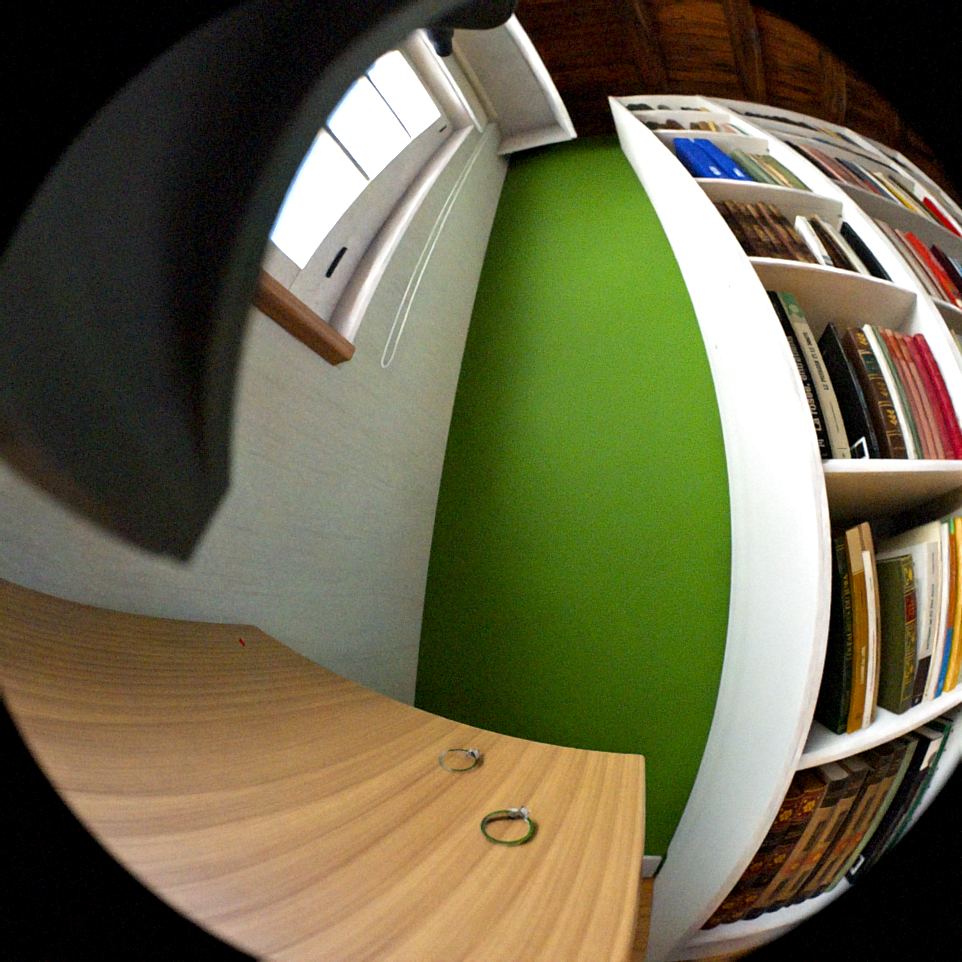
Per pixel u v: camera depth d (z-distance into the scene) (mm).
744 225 335
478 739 154
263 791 63
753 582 336
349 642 430
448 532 646
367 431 492
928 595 122
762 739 193
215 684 126
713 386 534
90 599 118
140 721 56
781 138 354
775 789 126
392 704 186
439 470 687
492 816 81
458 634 574
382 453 525
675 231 574
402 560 566
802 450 225
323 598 397
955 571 99
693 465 512
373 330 491
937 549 128
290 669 196
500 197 1023
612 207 787
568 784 109
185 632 175
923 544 146
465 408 725
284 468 352
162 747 52
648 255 679
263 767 77
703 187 379
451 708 529
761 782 153
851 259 243
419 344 614
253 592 298
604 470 570
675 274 634
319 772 90
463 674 545
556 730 453
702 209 354
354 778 94
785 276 286
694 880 133
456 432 713
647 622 465
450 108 717
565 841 67
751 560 353
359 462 476
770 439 301
